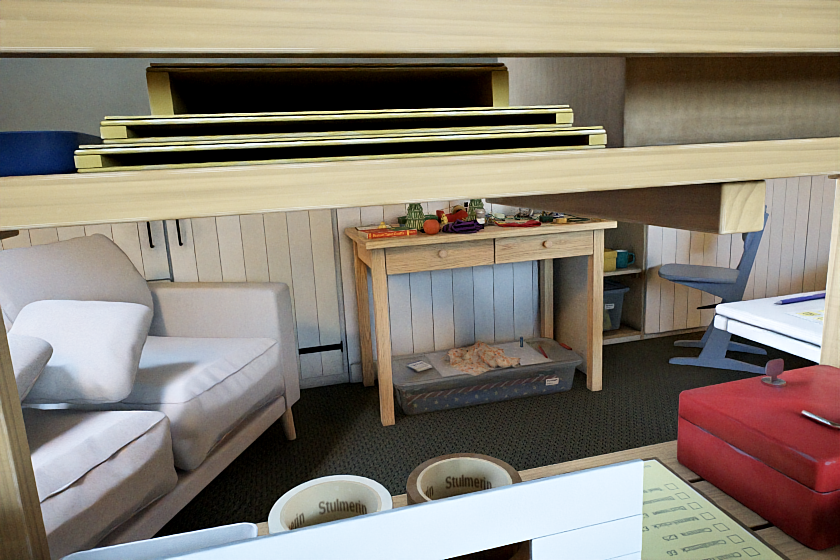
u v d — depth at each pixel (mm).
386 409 2245
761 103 309
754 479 496
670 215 280
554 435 2112
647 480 554
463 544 312
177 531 1656
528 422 2227
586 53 212
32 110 2036
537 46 205
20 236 2249
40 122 2099
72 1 166
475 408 2377
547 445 2042
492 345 2694
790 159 240
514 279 2861
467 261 2224
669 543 464
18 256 1700
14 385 445
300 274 2564
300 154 306
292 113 208
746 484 505
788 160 240
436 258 2188
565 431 2139
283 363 2057
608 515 335
